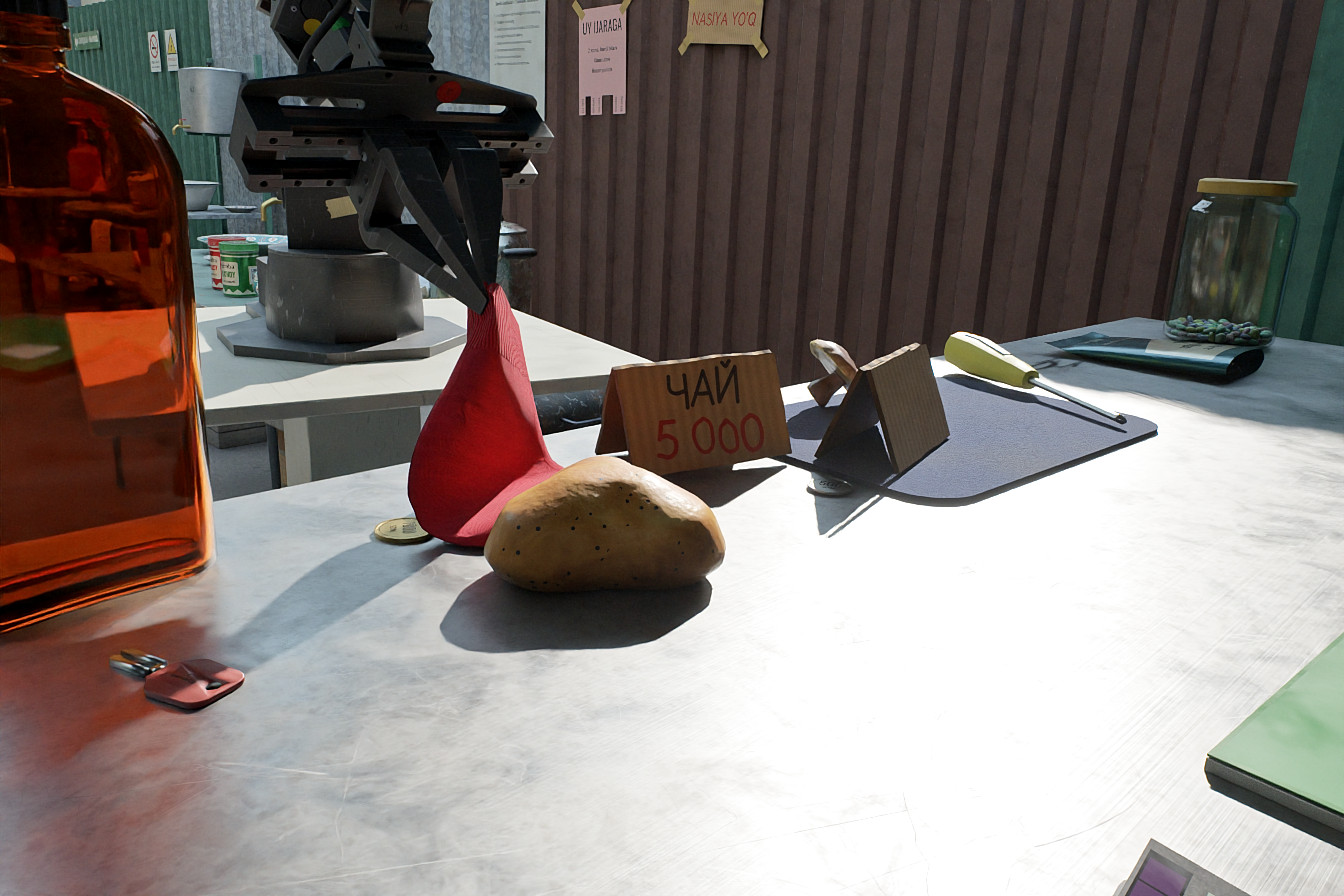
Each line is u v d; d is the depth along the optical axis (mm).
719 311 2764
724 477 531
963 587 407
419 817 253
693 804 263
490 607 370
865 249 2417
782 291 2618
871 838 254
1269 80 1753
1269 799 277
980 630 370
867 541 452
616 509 384
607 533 379
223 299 2314
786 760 285
